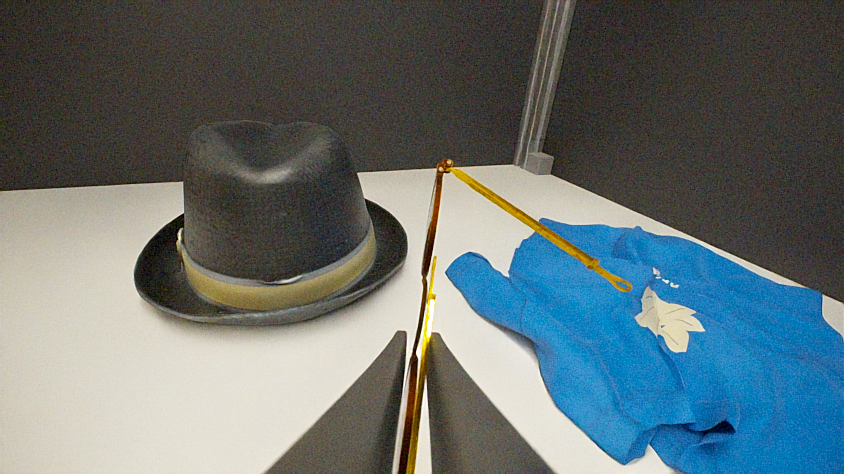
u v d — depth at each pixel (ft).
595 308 0.975
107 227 1.201
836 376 0.774
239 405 0.650
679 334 0.846
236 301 0.848
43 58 1.277
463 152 2.210
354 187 1.010
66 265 0.991
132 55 1.371
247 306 0.851
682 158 1.525
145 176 1.573
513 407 0.692
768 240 1.291
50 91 1.323
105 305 0.859
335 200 0.906
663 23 1.523
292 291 0.856
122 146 1.489
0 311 0.814
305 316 0.815
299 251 0.845
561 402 0.691
